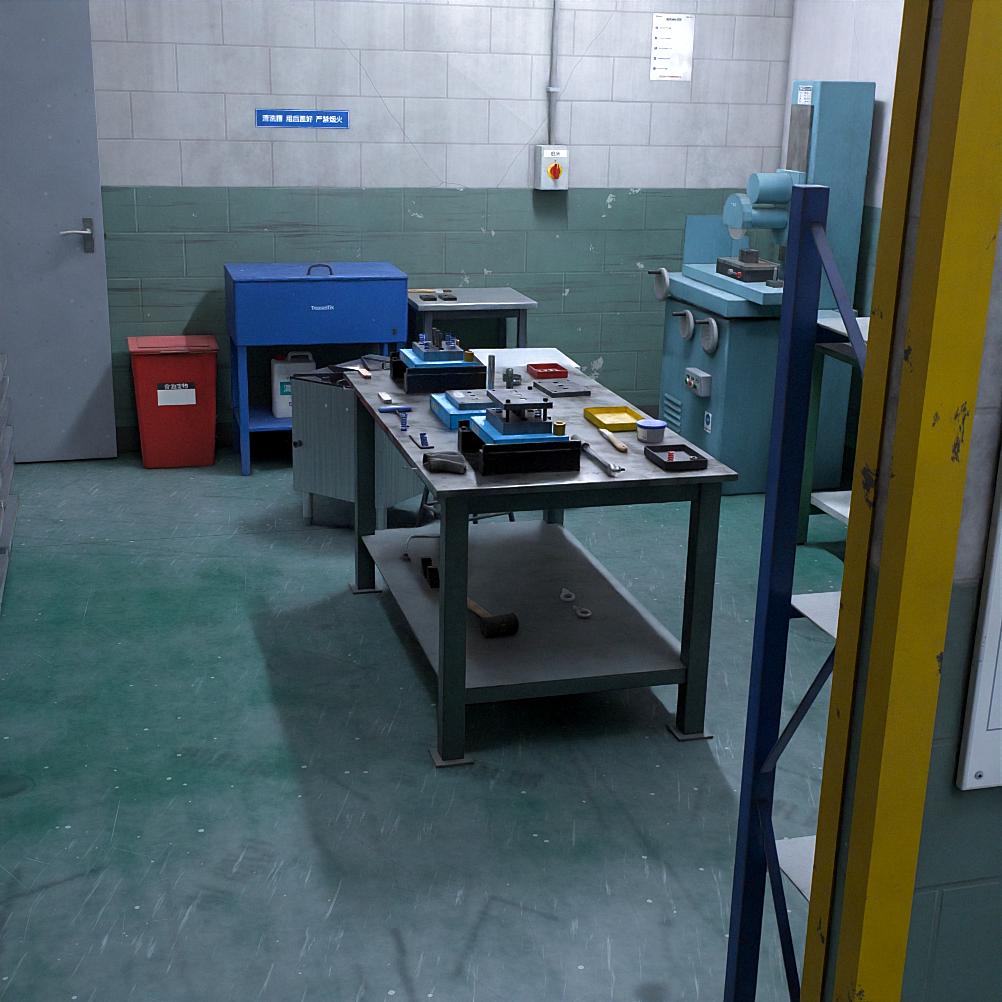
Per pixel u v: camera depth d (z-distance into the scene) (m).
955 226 1.456
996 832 1.721
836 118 5.915
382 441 5.180
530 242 6.720
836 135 5.938
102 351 6.214
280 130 6.261
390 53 6.291
